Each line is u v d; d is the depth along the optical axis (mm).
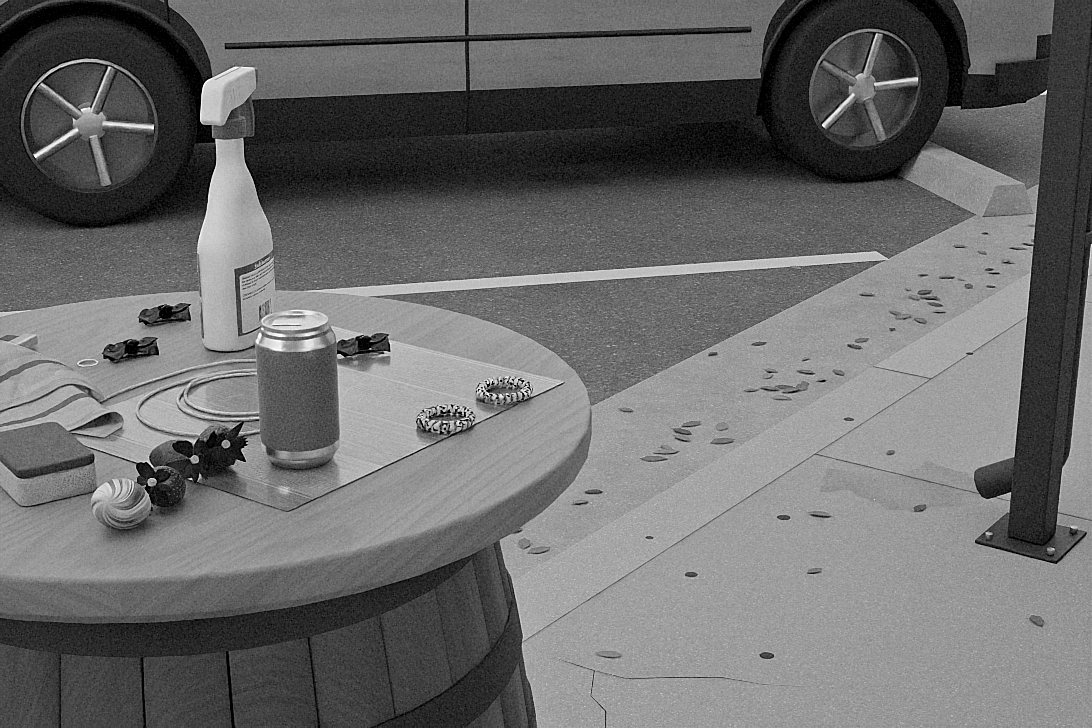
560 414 1596
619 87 6177
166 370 1711
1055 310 3353
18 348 1640
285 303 1921
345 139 6035
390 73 5966
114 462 1486
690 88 6248
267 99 5890
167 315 1852
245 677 1412
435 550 1365
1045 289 3354
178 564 1298
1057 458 3468
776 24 6259
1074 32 3193
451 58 6003
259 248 1765
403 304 1918
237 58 5833
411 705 1495
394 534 1349
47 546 1327
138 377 1691
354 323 1853
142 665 1406
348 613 1443
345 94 5947
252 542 1335
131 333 1821
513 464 1483
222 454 1448
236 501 1409
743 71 6273
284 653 1421
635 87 6193
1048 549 3454
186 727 1405
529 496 1443
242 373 1690
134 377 1691
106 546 1327
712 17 6190
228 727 1413
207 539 1340
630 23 6123
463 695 1542
